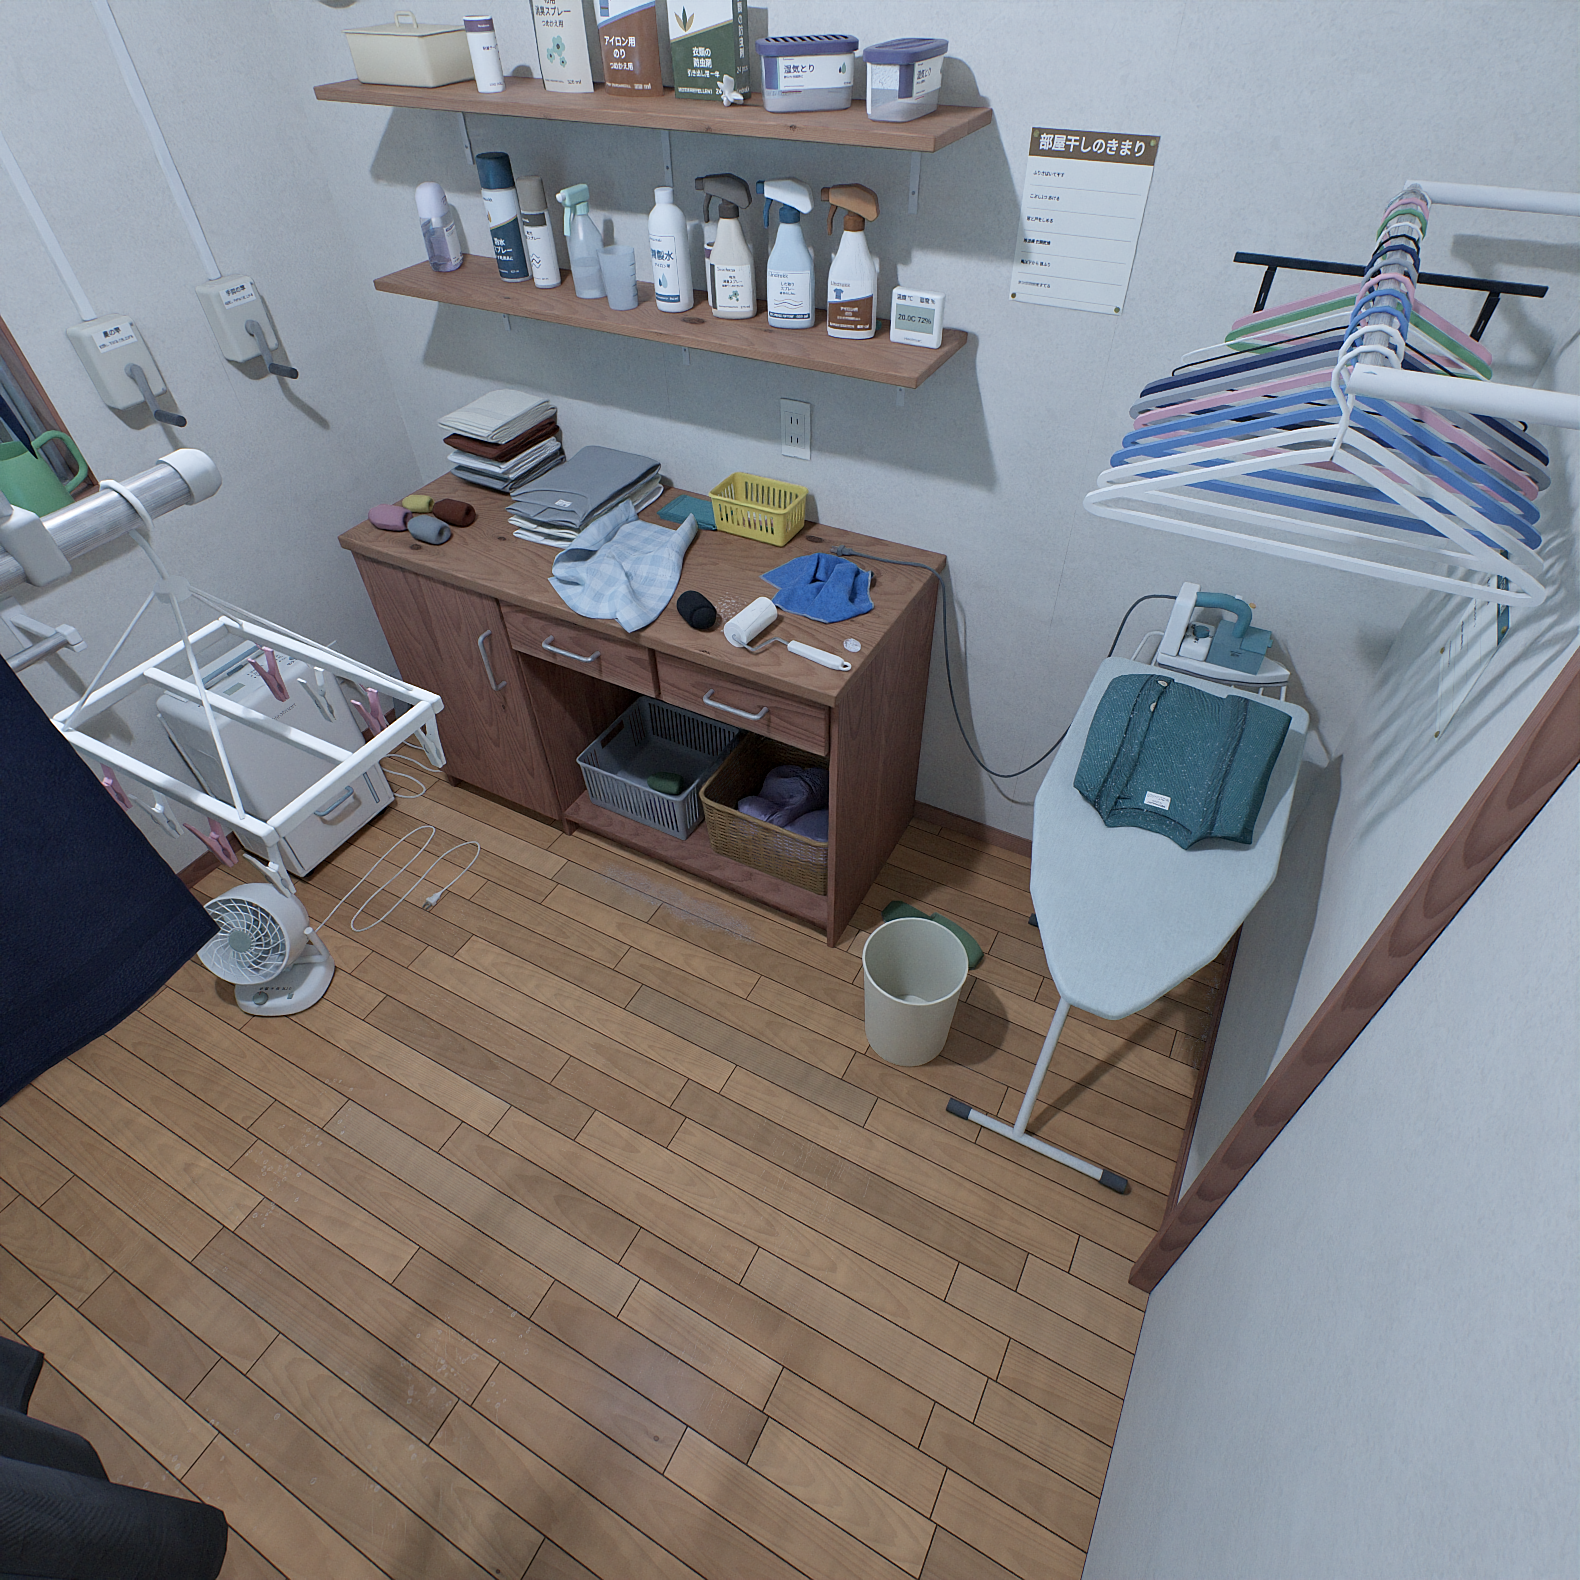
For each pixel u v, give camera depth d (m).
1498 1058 0.674
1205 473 0.862
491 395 2.157
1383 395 0.717
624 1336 1.609
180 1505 0.841
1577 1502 0.436
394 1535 1.420
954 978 1.925
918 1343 1.593
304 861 2.306
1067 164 1.390
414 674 2.268
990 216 1.486
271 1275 1.690
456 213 1.971
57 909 0.715
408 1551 1.406
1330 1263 0.851
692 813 2.289
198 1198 1.793
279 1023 2.068
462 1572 1.387
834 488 1.956
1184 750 1.433
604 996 2.103
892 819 2.287
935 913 2.195
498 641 2.004
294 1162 1.841
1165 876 1.323
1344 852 1.396
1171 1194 1.734
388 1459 1.489
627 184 1.746
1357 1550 0.618
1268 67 1.217
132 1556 0.756
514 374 2.180
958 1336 1.600
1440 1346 0.608
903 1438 1.496
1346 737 1.719
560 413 2.189
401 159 1.951
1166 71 1.269
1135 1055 1.974
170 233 1.842
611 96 1.527
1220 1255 1.254
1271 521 0.911
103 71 1.665
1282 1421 0.828
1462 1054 0.736
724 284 1.639
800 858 2.112
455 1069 1.979
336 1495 1.456
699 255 1.767
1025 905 2.267
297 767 2.196
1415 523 0.899
